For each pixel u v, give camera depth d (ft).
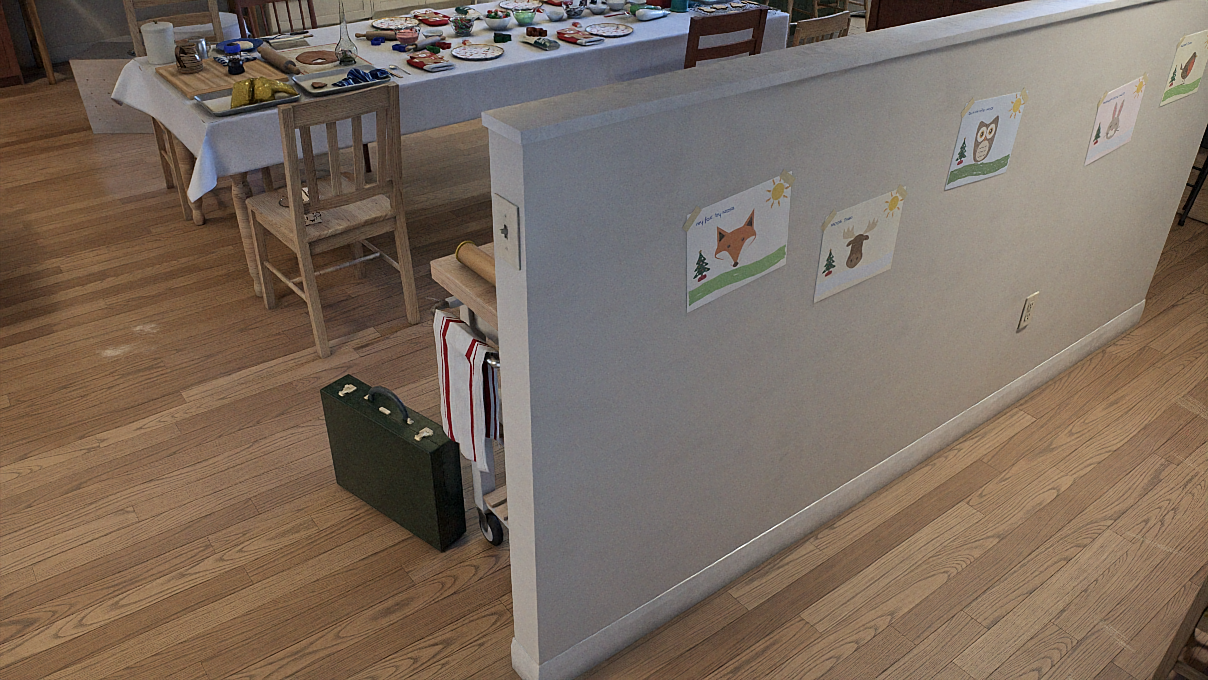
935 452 9.448
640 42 13.557
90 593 7.658
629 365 5.864
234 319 11.460
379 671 7.090
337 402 8.179
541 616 6.485
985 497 8.908
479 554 8.171
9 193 14.675
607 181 5.061
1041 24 7.085
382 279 12.394
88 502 8.601
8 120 17.674
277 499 8.710
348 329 11.308
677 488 6.824
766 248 6.197
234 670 7.054
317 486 8.880
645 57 13.742
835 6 24.227
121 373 10.418
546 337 5.302
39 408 9.823
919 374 8.473
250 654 7.187
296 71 11.642
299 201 9.797
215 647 7.233
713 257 5.897
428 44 12.944
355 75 11.605
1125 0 7.776
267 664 7.113
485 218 14.071
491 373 6.435
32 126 17.378
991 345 9.202
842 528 8.524
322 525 8.431
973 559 8.204
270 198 10.958
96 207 14.237
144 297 11.887
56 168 15.585
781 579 7.980
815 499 8.285
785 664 7.218
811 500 8.245
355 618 7.526
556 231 4.994
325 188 11.230
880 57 6.018
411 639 7.360
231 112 10.462
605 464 6.163
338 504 8.673
